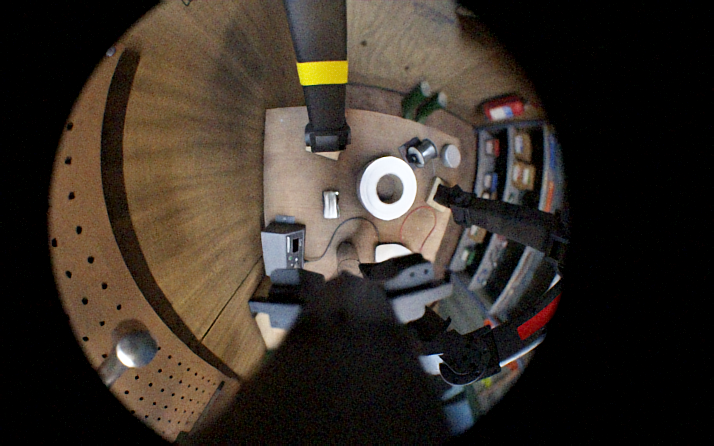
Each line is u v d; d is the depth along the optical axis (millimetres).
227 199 249
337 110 151
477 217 168
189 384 75
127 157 58
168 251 124
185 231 154
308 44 69
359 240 416
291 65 424
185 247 153
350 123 314
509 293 347
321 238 429
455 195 225
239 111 225
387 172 296
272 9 128
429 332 106
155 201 103
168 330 87
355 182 364
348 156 344
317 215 407
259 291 386
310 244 441
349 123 315
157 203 106
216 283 220
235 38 114
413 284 80
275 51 263
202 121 146
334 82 110
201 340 153
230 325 246
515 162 351
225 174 232
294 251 385
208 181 191
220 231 235
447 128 858
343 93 125
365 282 70
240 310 298
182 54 58
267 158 371
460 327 915
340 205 390
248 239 347
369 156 336
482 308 573
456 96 512
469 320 836
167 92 73
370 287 63
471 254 957
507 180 464
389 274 107
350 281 69
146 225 93
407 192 302
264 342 443
